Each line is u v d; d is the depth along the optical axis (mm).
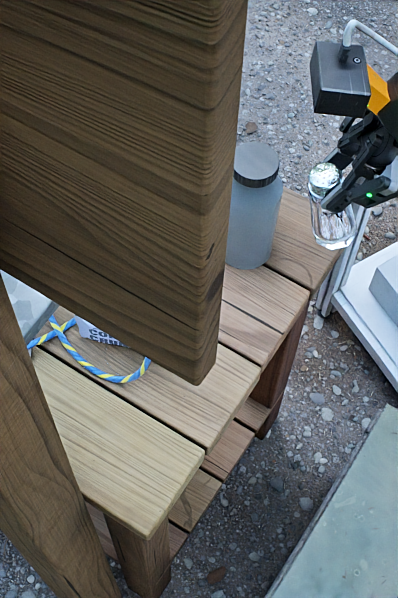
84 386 1149
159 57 302
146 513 1071
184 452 1109
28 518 908
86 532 1180
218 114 318
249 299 1213
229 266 1237
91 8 300
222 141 338
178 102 318
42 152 411
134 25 295
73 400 1140
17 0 321
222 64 294
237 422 1783
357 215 1693
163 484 1089
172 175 361
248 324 1195
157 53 301
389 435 1474
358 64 746
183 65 298
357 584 1354
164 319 486
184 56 294
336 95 730
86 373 1160
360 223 1744
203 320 464
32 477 851
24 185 452
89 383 1151
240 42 298
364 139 831
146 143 353
